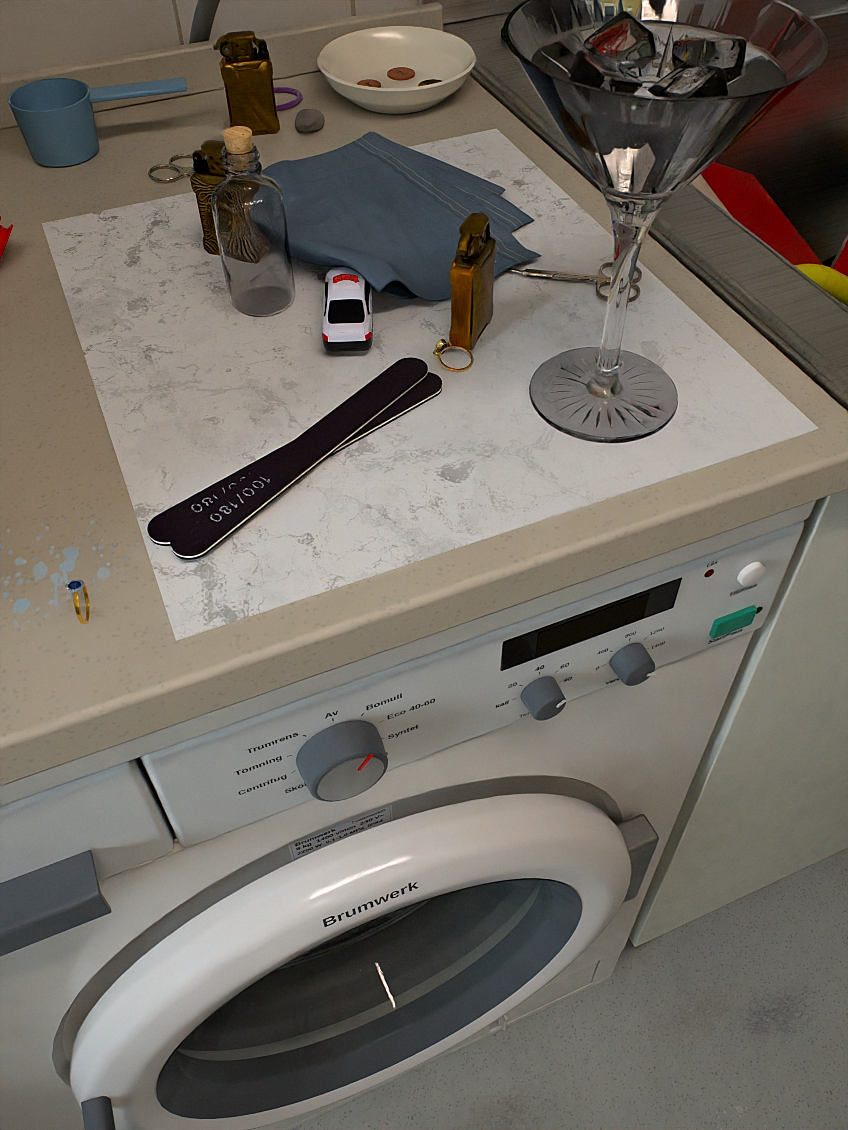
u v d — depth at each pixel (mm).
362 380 522
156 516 450
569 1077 1109
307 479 471
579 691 585
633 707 644
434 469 475
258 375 526
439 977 916
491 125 726
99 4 756
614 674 588
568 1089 1100
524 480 469
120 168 687
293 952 584
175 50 740
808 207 1013
